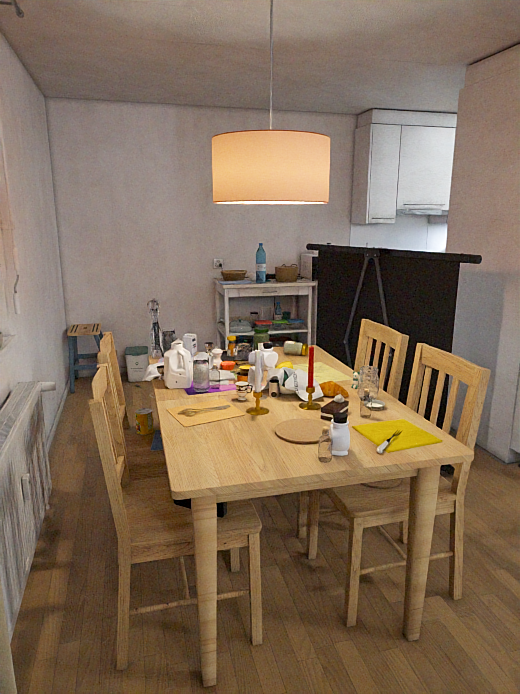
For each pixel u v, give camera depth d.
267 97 4.126
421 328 2.957
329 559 2.221
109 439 1.482
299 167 1.696
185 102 4.315
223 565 2.181
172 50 2.963
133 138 4.372
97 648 1.761
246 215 4.770
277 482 1.394
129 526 1.668
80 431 3.534
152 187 4.504
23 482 1.902
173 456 1.520
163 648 1.761
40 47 2.917
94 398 1.480
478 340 3.274
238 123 4.558
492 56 3.002
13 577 1.706
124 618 1.635
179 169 4.525
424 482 1.625
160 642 1.786
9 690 1.123
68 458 3.140
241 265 4.871
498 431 3.144
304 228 4.940
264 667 1.688
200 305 4.863
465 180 3.301
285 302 5.071
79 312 4.600
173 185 4.544
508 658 1.725
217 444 1.601
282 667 1.689
